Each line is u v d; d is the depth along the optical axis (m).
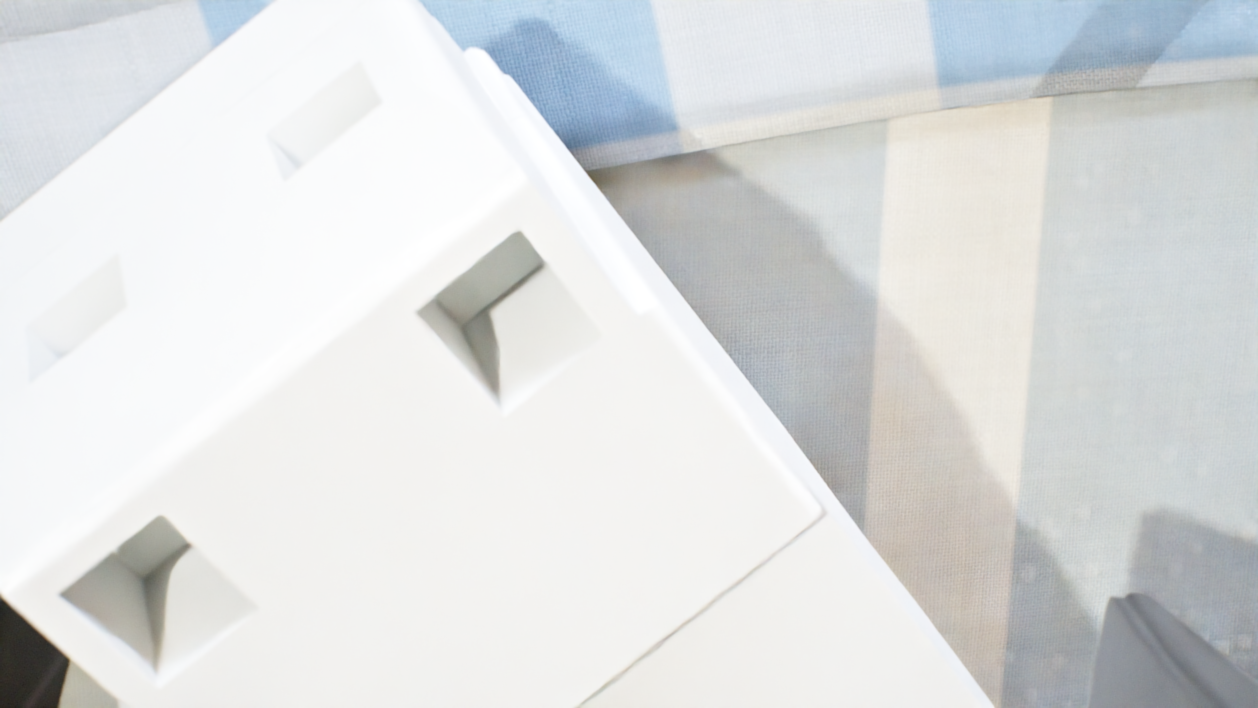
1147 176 0.201
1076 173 0.199
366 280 0.107
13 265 0.135
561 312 0.116
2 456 0.115
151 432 0.109
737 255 0.194
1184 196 0.203
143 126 0.140
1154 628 0.138
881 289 0.198
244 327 0.111
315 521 0.111
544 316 0.117
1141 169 0.201
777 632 0.129
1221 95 0.201
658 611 0.119
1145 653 0.136
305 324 0.108
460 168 0.109
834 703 0.133
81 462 0.111
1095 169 0.200
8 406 0.119
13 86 0.172
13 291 0.132
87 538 0.108
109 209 0.132
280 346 0.108
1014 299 0.202
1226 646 0.221
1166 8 0.195
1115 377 0.208
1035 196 0.199
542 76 0.183
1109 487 0.211
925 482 0.206
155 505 0.108
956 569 0.210
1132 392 0.209
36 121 0.174
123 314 0.119
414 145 0.113
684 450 0.115
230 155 0.126
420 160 0.112
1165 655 0.133
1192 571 0.217
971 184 0.197
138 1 0.173
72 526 0.108
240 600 0.114
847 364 0.200
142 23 0.173
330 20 0.133
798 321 0.197
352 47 0.127
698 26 0.185
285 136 0.126
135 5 0.173
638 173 0.189
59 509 0.109
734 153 0.190
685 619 0.120
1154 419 0.210
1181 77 0.198
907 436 0.204
